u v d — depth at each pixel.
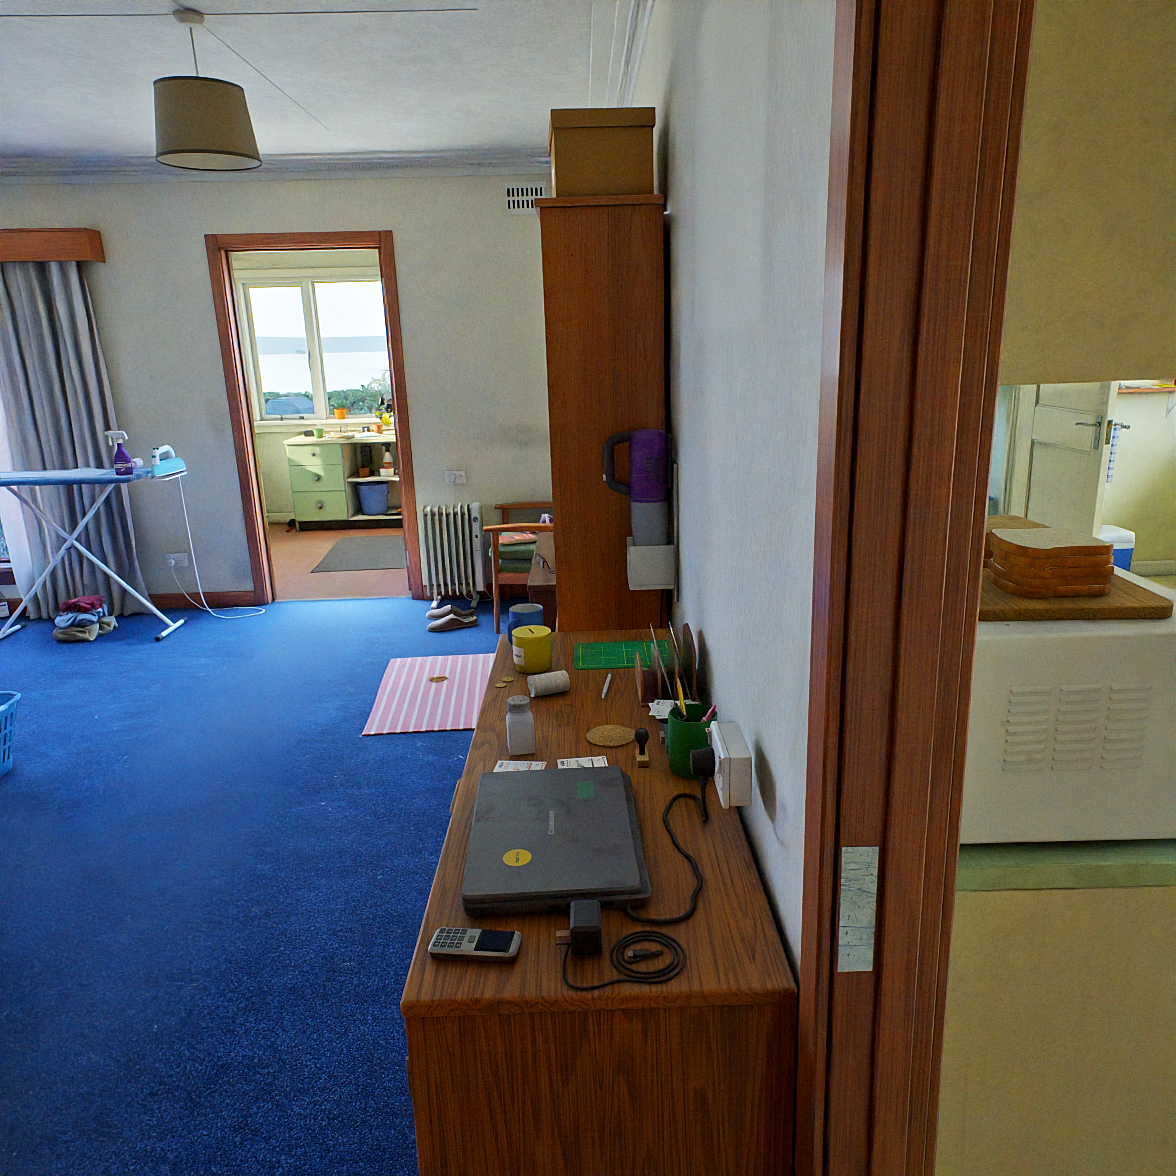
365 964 2.302
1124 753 1.047
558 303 2.252
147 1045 2.067
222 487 5.337
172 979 2.276
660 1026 1.032
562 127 2.192
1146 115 0.848
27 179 4.881
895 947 0.871
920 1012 0.904
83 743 3.655
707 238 1.594
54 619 4.975
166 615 5.367
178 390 5.187
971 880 1.061
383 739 3.596
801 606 0.975
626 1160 1.080
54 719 3.904
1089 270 0.883
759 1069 1.049
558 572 2.435
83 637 4.917
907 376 0.740
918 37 0.676
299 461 7.468
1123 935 1.083
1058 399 4.924
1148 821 1.071
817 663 0.850
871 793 0.840
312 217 4.955
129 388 5.181
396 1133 1.815
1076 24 0.828
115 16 2.752
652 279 2.241
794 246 0.957
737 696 1.425
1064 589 1.083
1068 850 1.084
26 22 2.795
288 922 2.480
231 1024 2.119
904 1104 0.920
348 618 5.196
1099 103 0.845
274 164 4.839
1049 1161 1.169
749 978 1.031
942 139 0.684
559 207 2.194
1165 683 1.025
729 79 1.325
